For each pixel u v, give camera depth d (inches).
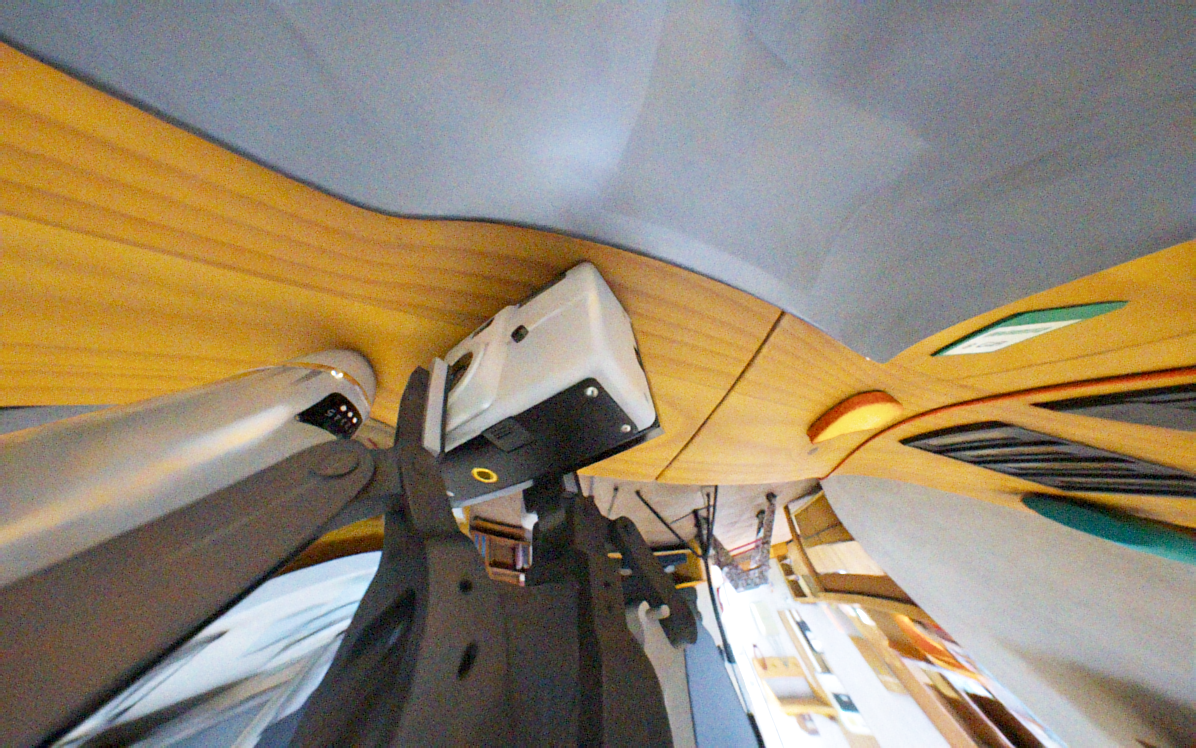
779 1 2.29
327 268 3.79
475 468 3.47
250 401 3.50
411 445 2.33
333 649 31.66
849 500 69.81
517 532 77.81
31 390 5.08
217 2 2.28
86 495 2.94
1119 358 7.08
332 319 4.37
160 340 4.56
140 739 41.18
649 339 5.51
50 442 3.11
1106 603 50.96
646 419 3.19
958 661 165.82
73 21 2.44
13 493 2.90
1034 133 3.24
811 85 2.55
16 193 3.52
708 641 33.11
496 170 2.88
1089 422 9.23
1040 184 3.59
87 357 4.73
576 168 3.04
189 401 3.43
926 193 3.38
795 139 2.77
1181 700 49.70
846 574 71.17
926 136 3.01
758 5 2.27
